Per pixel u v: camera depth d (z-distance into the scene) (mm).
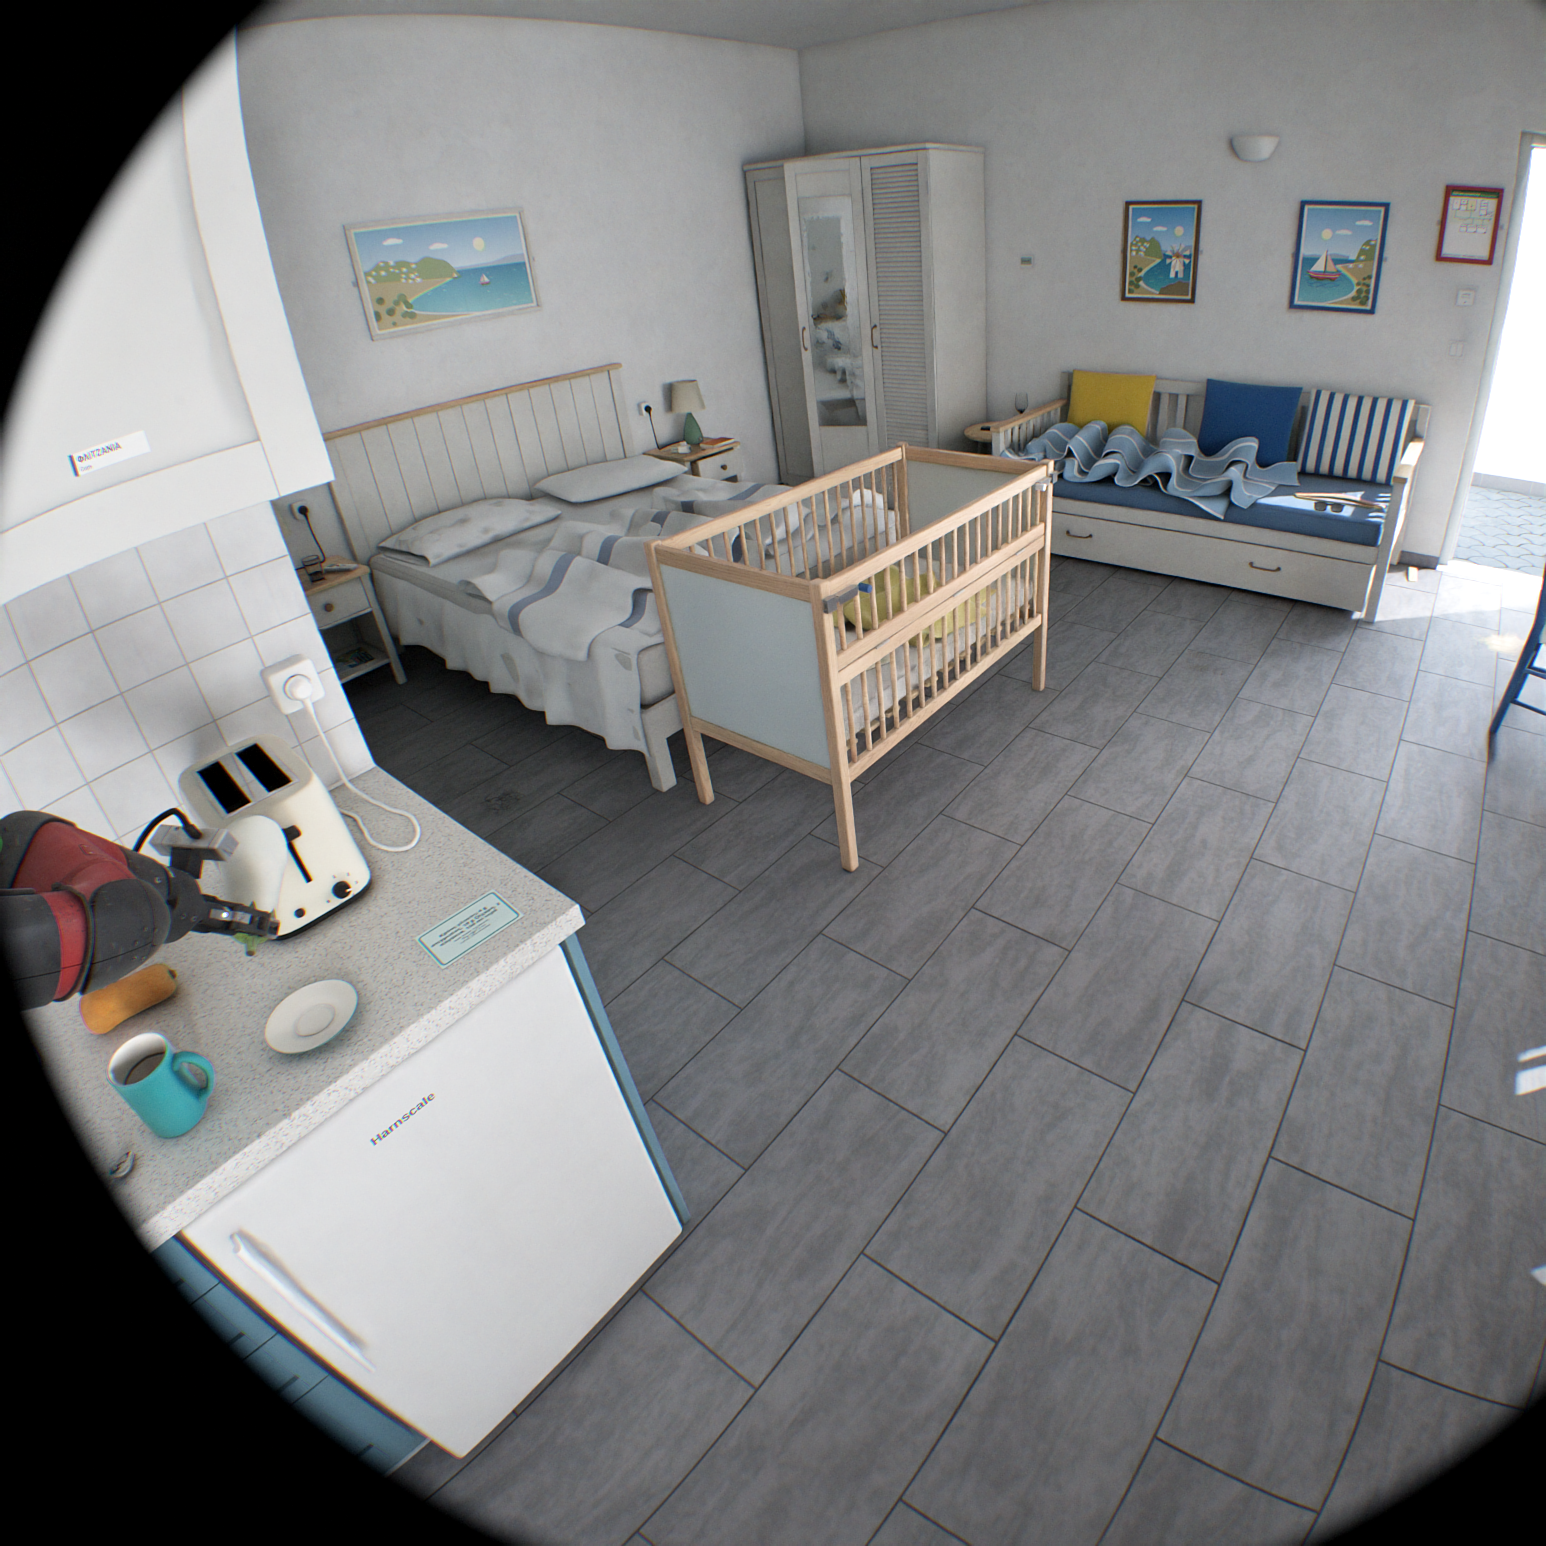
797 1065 1859
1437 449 3926
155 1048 779
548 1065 1114
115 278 691
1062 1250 1472
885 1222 1537
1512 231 3397
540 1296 1199
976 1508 1108
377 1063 878
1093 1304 1381
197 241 752
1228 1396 1224
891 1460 1178
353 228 3183
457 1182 1020
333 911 1058
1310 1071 1764
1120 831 2515
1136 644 3582
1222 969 2036
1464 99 3184
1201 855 2404
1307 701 3111
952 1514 1102
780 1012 1991
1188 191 4049
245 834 862
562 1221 1206
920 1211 1554
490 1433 1189
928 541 2309
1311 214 3772
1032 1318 1368
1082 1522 1077
